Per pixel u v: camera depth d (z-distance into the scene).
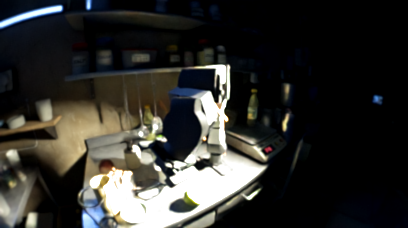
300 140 0.936
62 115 0.632
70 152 0.685
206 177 0.592
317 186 1.298
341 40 2.369
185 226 0.416
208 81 0.246
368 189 0.886
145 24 0.736
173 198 0.471
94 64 0.699
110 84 0.782
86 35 0.551
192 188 0.448
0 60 0.275
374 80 1.844
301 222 0.911
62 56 0.570
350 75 2.410
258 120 1.296
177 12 0.911
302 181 1.458
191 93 0.236
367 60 1.925
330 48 2.749
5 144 0.355
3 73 0.297
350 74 2.406
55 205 0.571
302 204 1.118
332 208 0.921
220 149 0.608
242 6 1.242
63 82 0.607
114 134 0.836
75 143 0.702
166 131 0.196
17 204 0.205
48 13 0.429
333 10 2.348
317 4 2.571
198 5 0.789
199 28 0.835
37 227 0.334
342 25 2.287
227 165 0.657
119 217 0.355
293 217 0.995
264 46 1.559
